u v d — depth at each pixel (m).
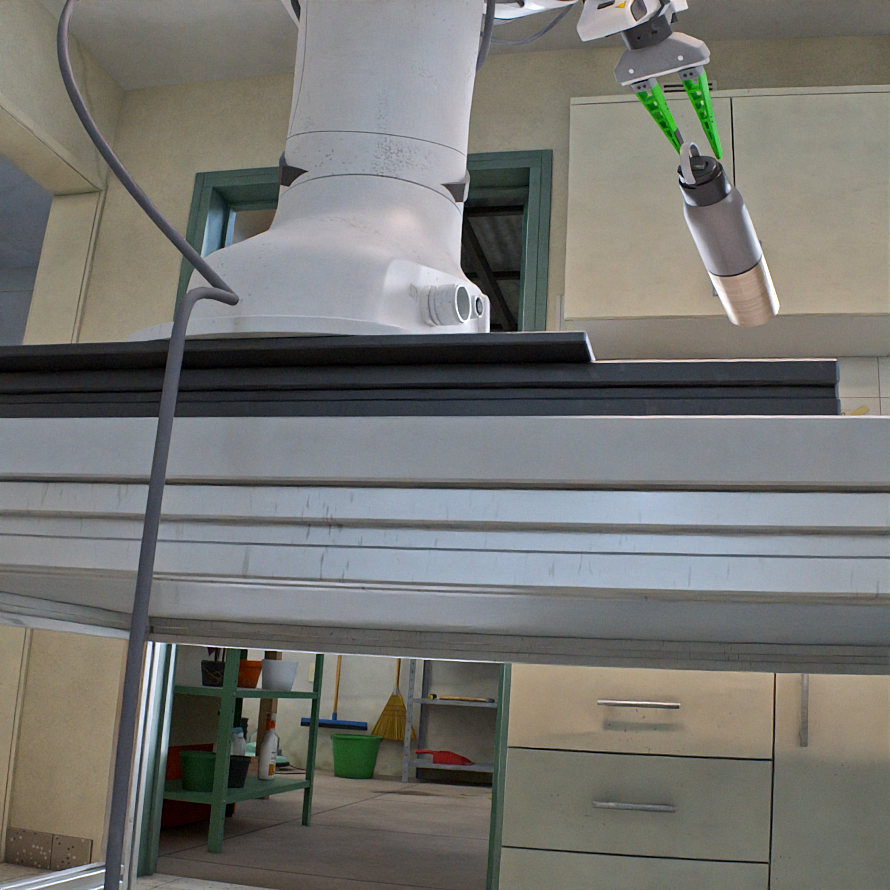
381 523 0.458
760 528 0.419
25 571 0.518
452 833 3.793
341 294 0.487
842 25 2.656
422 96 0.608
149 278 2.968
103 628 1.649
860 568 0.405
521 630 1.508
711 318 2.278
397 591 0.478
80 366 0.508
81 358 0.494
